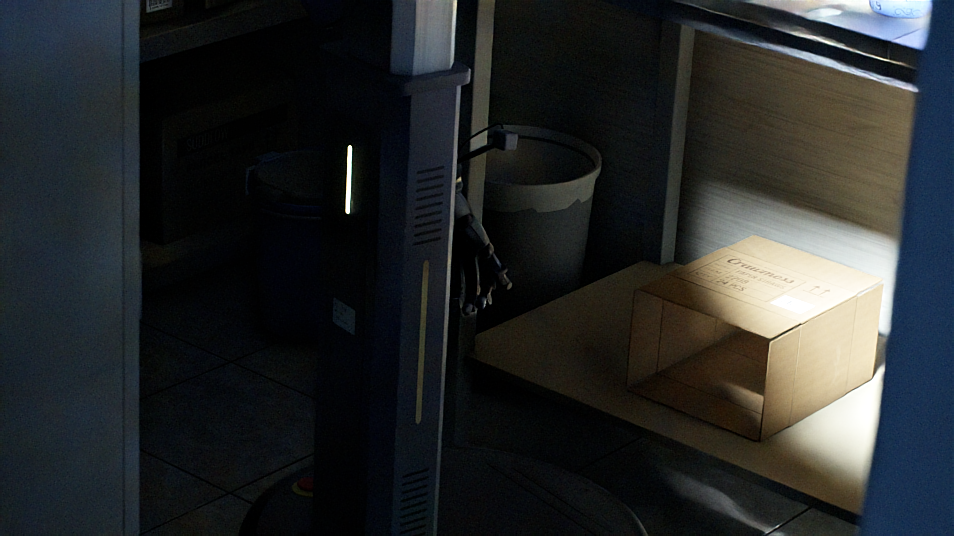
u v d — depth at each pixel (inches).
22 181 73.88
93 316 77.93
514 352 149.39
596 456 156.17
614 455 156.43
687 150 162.24
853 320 144.28
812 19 123.64
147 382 162.41
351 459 117.60
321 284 116.83
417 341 114.65
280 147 180.67
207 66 180.43
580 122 167.51
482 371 148.21
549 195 158.20
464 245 126.80
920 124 28.92
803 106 155.34
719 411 143.15
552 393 144.97
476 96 142.15
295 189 171.57
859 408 144.85
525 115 170.54
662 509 150.20
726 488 153.15
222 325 171.26
